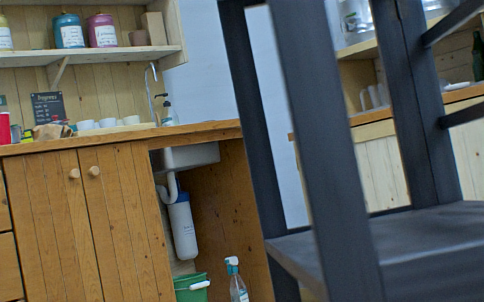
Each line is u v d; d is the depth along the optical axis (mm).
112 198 3211
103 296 3121
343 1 3766
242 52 1268
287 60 580
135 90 4073
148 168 3342
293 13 582
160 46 3964
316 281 635
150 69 4153
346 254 573
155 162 3593
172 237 4071
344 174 576
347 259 573
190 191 4102
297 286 1248
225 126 3606
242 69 1266
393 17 1280
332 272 572
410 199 1271
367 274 572
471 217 911
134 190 3281
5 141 3147
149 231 3294
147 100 4109
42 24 3804
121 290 3168
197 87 4348
